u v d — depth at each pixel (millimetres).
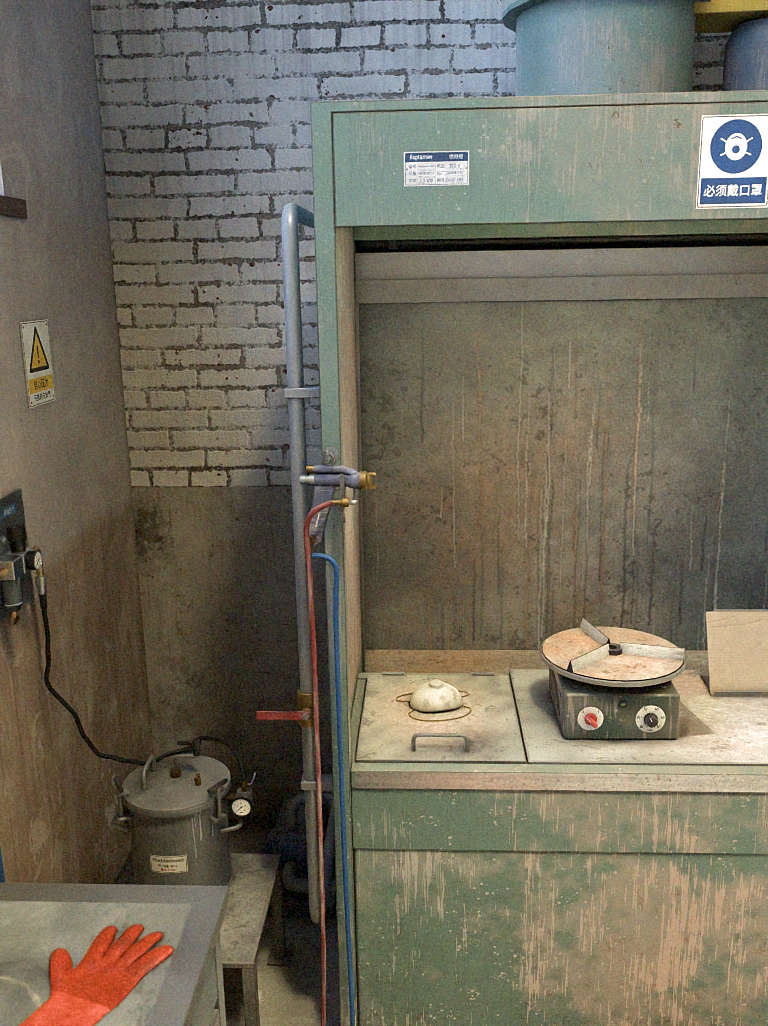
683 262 2426
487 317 2475
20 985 1354
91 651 2608
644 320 2458
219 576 3025
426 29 2598
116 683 2816
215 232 2761
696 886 2072
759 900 2074
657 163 1695
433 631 2659
